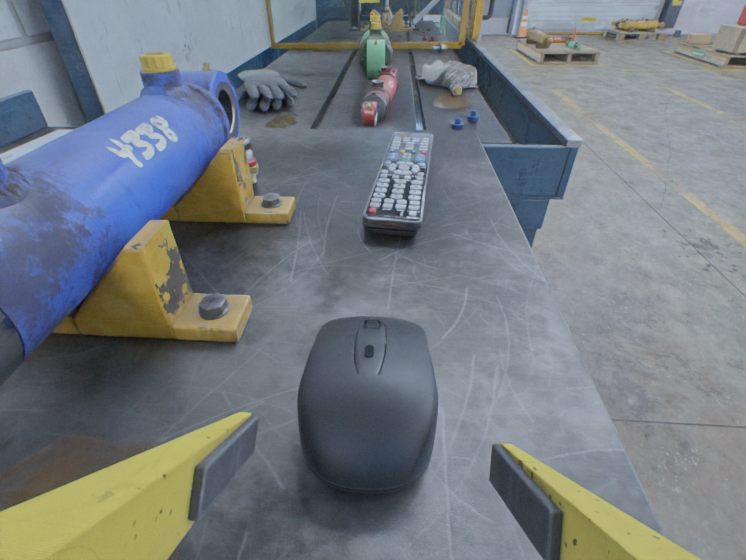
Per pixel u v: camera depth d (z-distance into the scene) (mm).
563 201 2306
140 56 307
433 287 281
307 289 281
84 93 639
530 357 229
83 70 618
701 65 5359
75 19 585
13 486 175
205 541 157
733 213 2171
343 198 391
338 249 320
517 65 5486
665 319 1530
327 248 322
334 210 372
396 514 164
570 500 63
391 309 263
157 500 55
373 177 429
